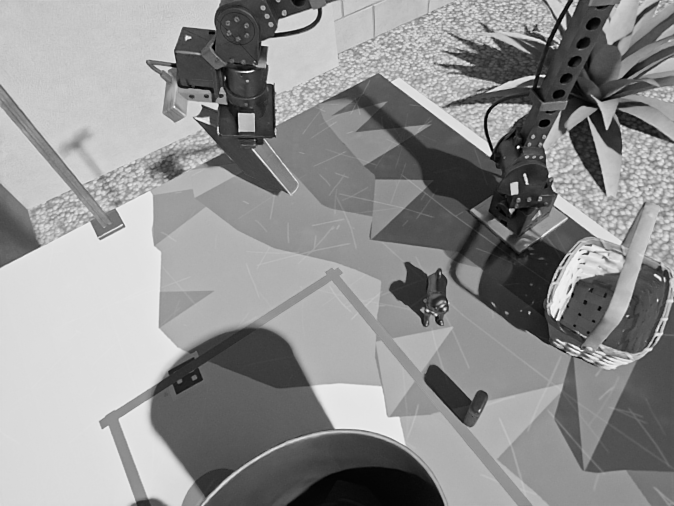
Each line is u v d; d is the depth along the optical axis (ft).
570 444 2.311
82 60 6.386
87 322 2.948
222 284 3.020
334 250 3.093
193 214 3.381
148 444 2.490
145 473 2.409
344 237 3.146
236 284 3.010
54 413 2.632
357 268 2.998
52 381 2.742
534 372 2.526
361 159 3.545
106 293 3.059
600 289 2.718
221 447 2.448
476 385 2.514
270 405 2.550
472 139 3.575
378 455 1.606
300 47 8.116
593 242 2.524
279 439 2.446
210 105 7.934
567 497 2.184
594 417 2.371
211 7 6.837
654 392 2.413
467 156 3.466
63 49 6.171
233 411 2.550
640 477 2.204
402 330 2.730
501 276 2.874
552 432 2.349
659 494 2.159
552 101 2.283
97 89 6.753
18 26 5.737
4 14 5.582
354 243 3.111
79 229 3.396
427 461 2.324
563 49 2.101
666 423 2.326
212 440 2.473
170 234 3.294
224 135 2.320
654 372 2.470
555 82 2.193
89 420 2.591
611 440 2.304
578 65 2.118
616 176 6.611
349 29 8.772
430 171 3.414
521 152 2.536
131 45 6.596
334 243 3.125
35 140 2.683
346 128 3.755
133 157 7.813
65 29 6.029
